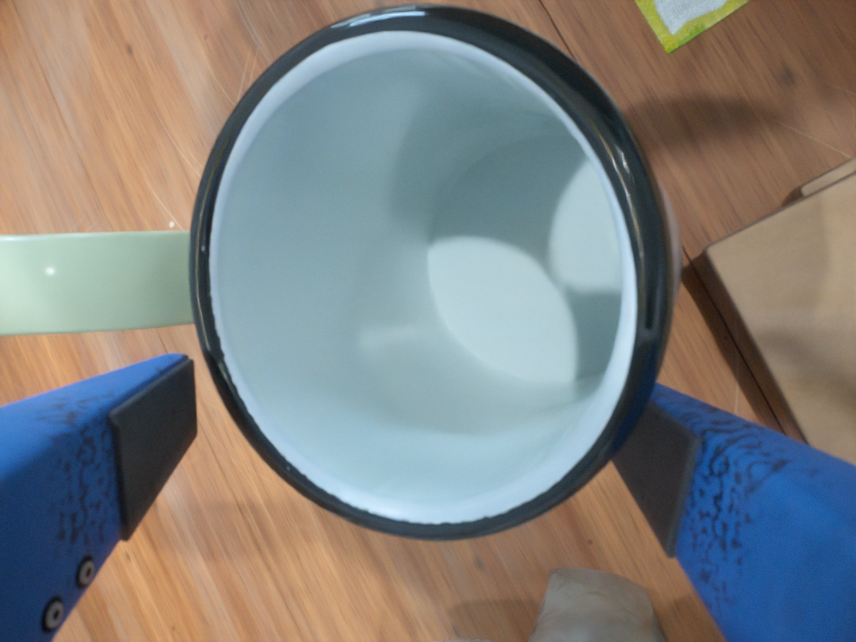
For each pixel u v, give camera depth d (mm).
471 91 101
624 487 174
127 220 252
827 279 122
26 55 269
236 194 96
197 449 251
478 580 200
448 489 89
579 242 169
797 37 141
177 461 91
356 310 140
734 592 64
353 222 136
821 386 125
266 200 103
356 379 124
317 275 125
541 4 166
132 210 250
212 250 96
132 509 75
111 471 71
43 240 102
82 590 65
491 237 181
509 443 107
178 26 226
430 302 190
